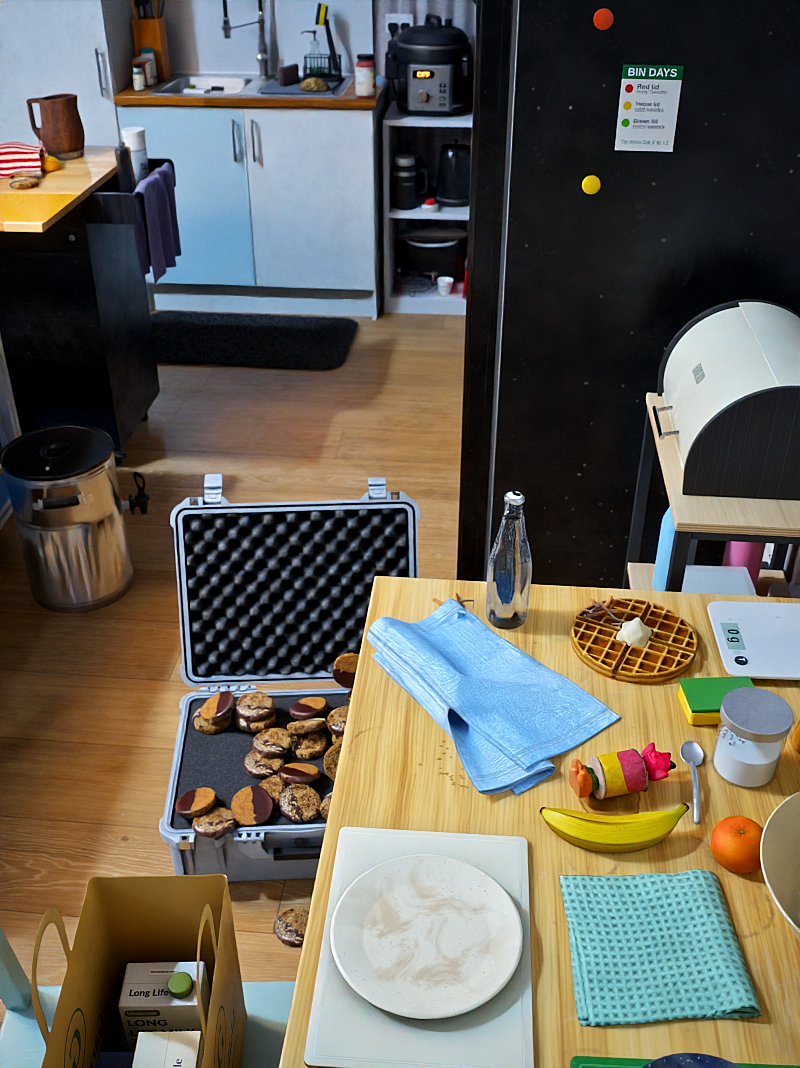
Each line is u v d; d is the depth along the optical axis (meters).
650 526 2.260
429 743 1.347
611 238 1.934
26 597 2.868
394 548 2.276
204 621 2.294
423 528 3.156
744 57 1.749
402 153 4.457
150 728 2.444
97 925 1.238
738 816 1.187
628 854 1.198
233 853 2.027
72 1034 1.123
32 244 3.049
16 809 2.236
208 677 2.310
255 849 1.990
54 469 2.616
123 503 2.817
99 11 3.934
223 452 3.549
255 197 4.266
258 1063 1.301
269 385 3.986
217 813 2.005
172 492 3.331
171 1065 1.102
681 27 1.733
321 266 4.398
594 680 1.448
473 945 1.082
